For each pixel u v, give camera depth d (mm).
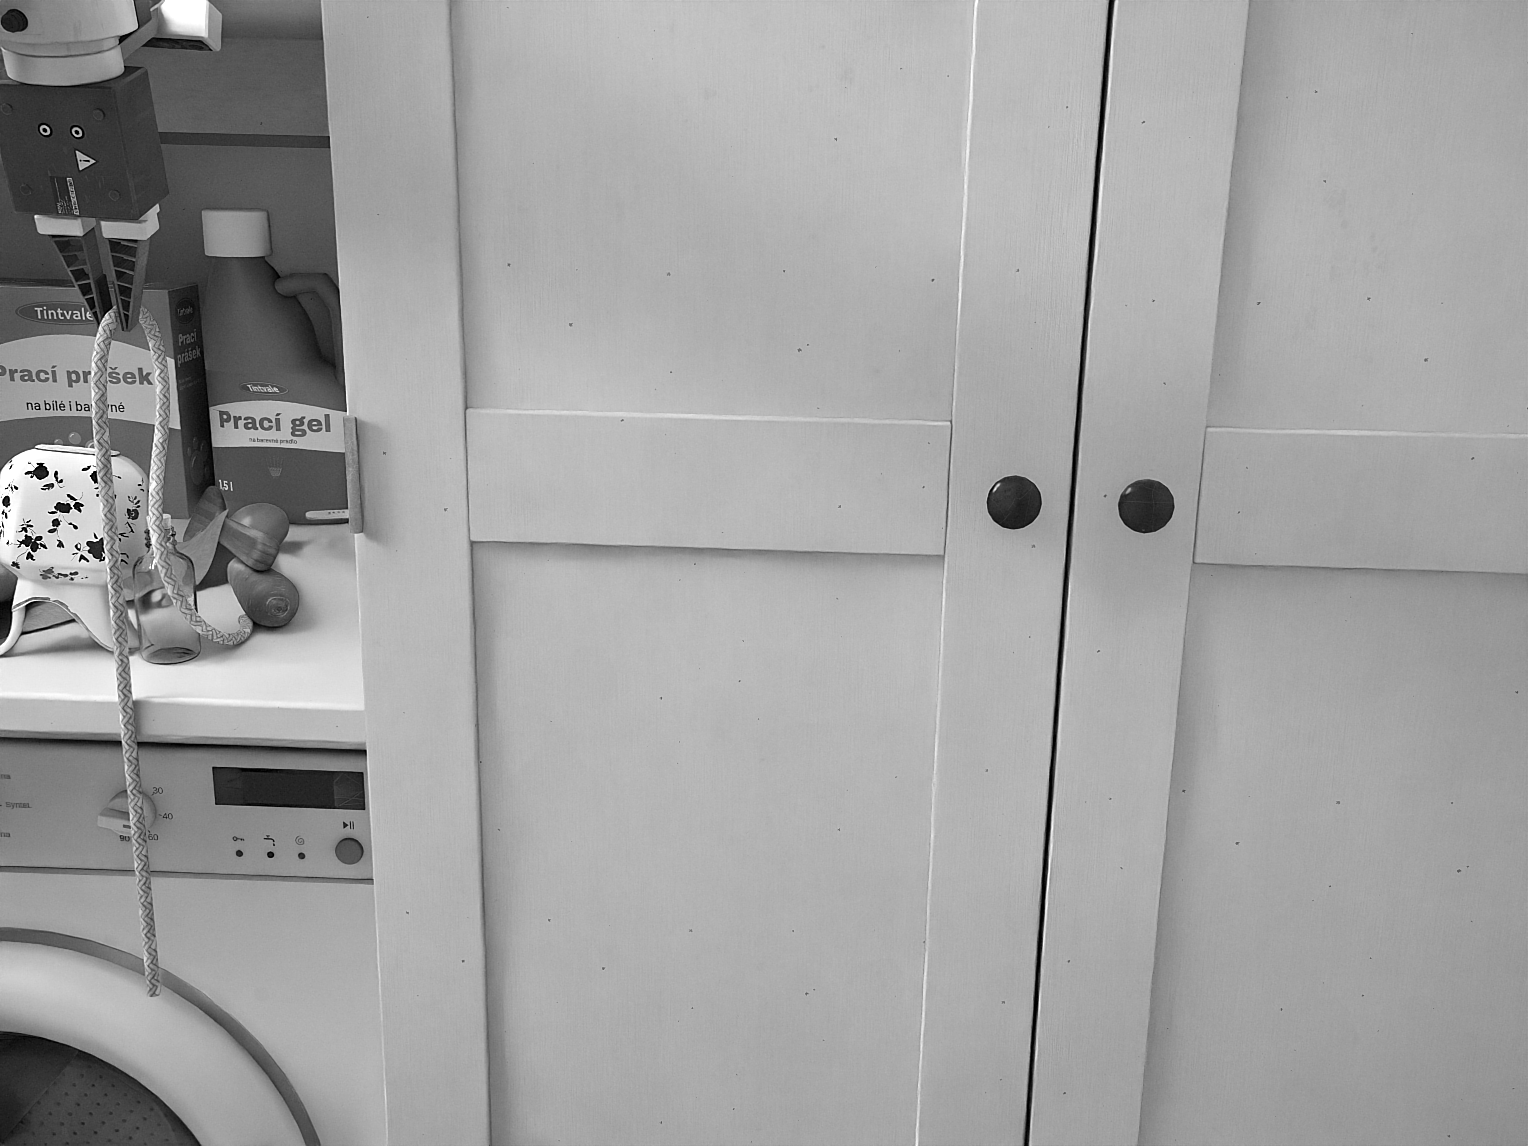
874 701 923
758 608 911
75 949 1155
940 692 912
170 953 1141
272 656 1065
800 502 886
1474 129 815
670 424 878
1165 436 862
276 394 1391
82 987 1112
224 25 1338
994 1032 972
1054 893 943
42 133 870
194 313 1446
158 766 1096
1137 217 831
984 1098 985
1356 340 847
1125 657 899
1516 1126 972
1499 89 809
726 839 954
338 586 1234
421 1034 998
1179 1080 979
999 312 849
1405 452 856
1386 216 829
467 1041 997
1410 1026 958
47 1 818
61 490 1022
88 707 987
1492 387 850
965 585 893
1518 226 826
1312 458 861
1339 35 806
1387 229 831
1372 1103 975
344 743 985
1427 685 898
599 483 890
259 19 1258
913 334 861
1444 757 910
